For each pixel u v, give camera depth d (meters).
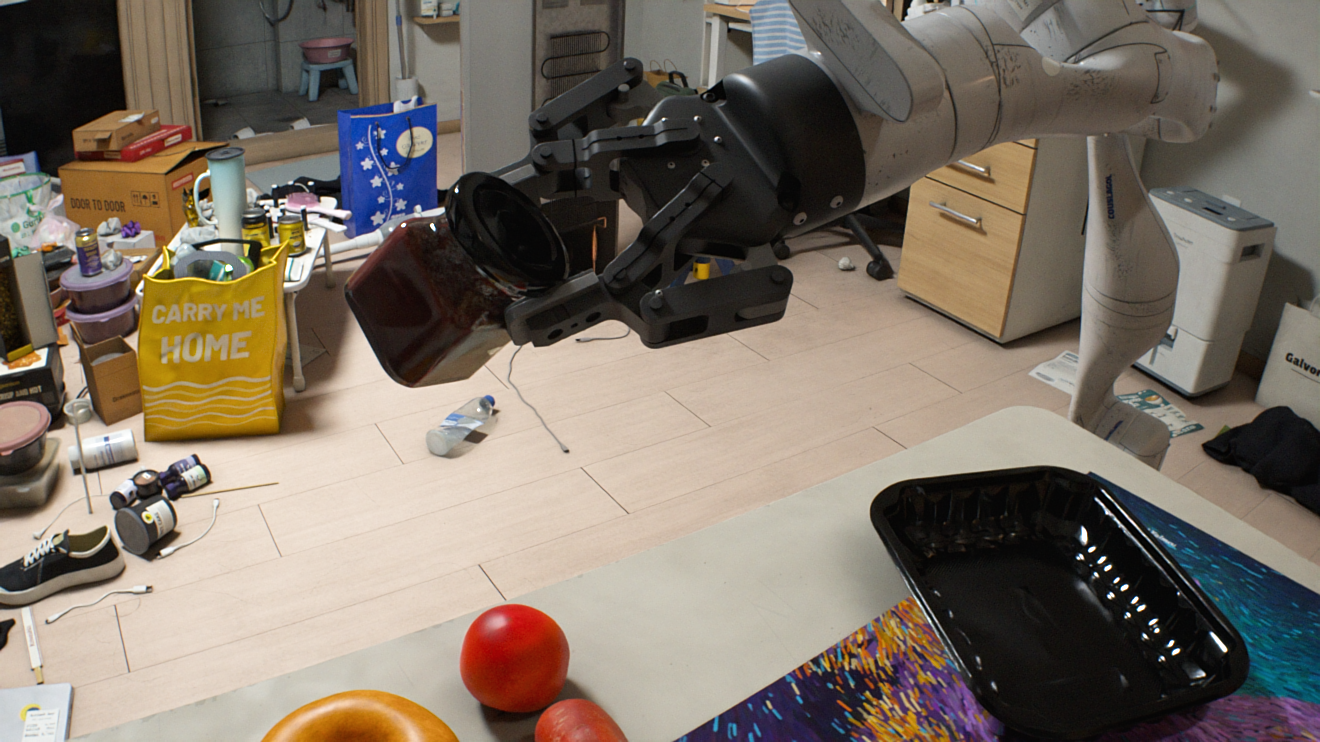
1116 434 0.932
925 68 0.339
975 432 0.740
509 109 2.291
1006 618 0.544
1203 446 2.102
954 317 2.662
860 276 2.962
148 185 2.774
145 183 2.773
